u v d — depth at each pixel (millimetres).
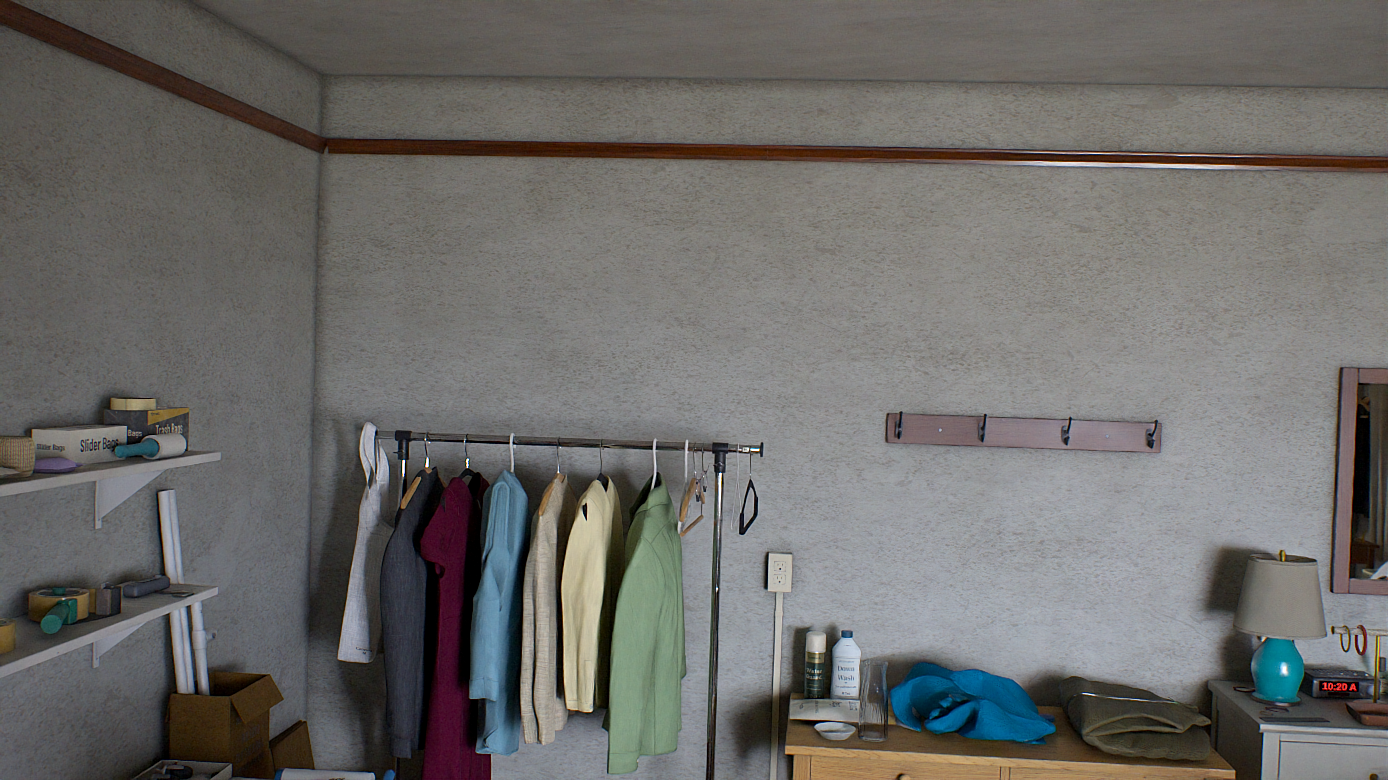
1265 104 3876
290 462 4008
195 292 3367
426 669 3756
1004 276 3961
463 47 3707
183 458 2874
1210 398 3910
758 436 4044
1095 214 3931
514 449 4119
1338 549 3860
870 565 4019
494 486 3514
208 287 3437
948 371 3983
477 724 3662
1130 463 3937
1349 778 3418
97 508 2933
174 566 3187
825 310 4016
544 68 3953
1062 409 3953
